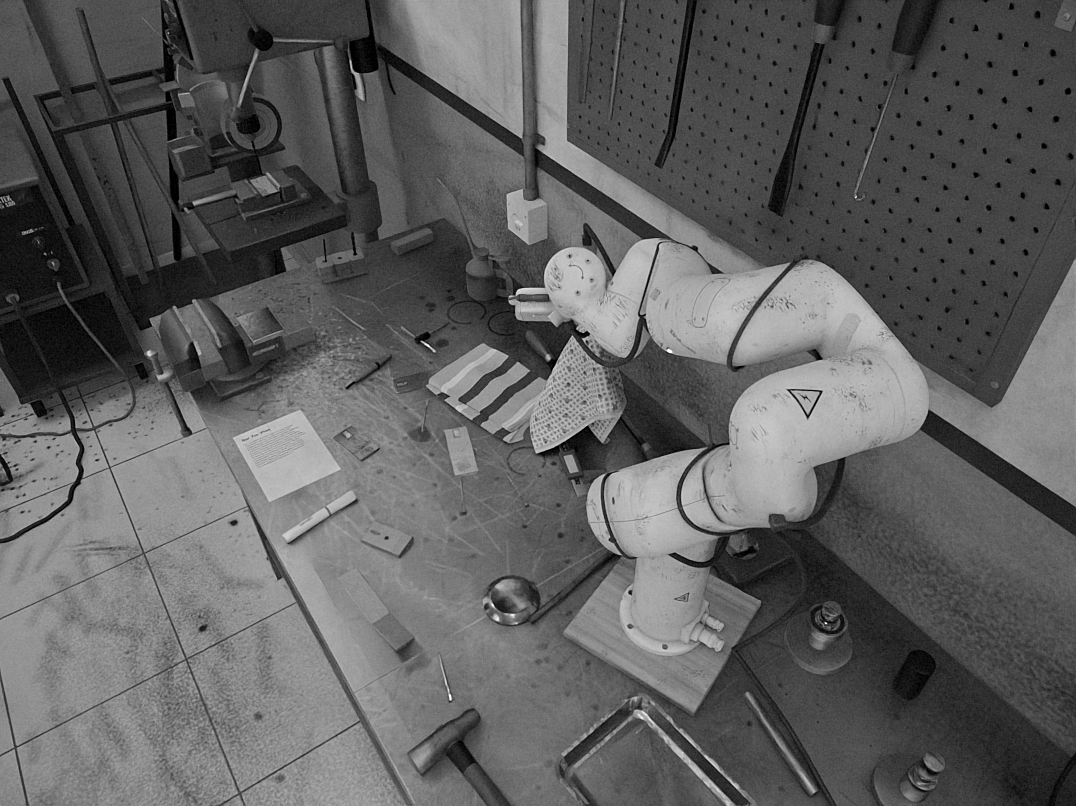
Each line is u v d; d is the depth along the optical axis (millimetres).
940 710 1059
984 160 790
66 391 2875
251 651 2128
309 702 2024
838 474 776
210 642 2148
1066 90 720
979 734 1035
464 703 1072
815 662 1095
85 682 2069
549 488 1342
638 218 1324
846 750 1022
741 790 959
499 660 1117
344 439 1420
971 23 749
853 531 1189
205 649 2135
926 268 892
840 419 649
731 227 1124
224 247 1797
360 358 1589
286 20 1650
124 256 3299
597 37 1202
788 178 956
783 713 1058
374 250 1869
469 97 1637
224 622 2192
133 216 3229
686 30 1009
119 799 1859
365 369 1565
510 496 1330
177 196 3107
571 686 1088
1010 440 910
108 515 2465
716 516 817
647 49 1147
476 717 1034
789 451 642
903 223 893
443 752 1005
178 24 1569
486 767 1011
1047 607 957
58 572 2315
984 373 883
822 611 1070
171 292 3244
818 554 1240
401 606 1181
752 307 707
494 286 1705
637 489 811
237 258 1803
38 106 2787
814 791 972
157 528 2427
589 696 1078
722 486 773
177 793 1868
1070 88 702
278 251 2608
